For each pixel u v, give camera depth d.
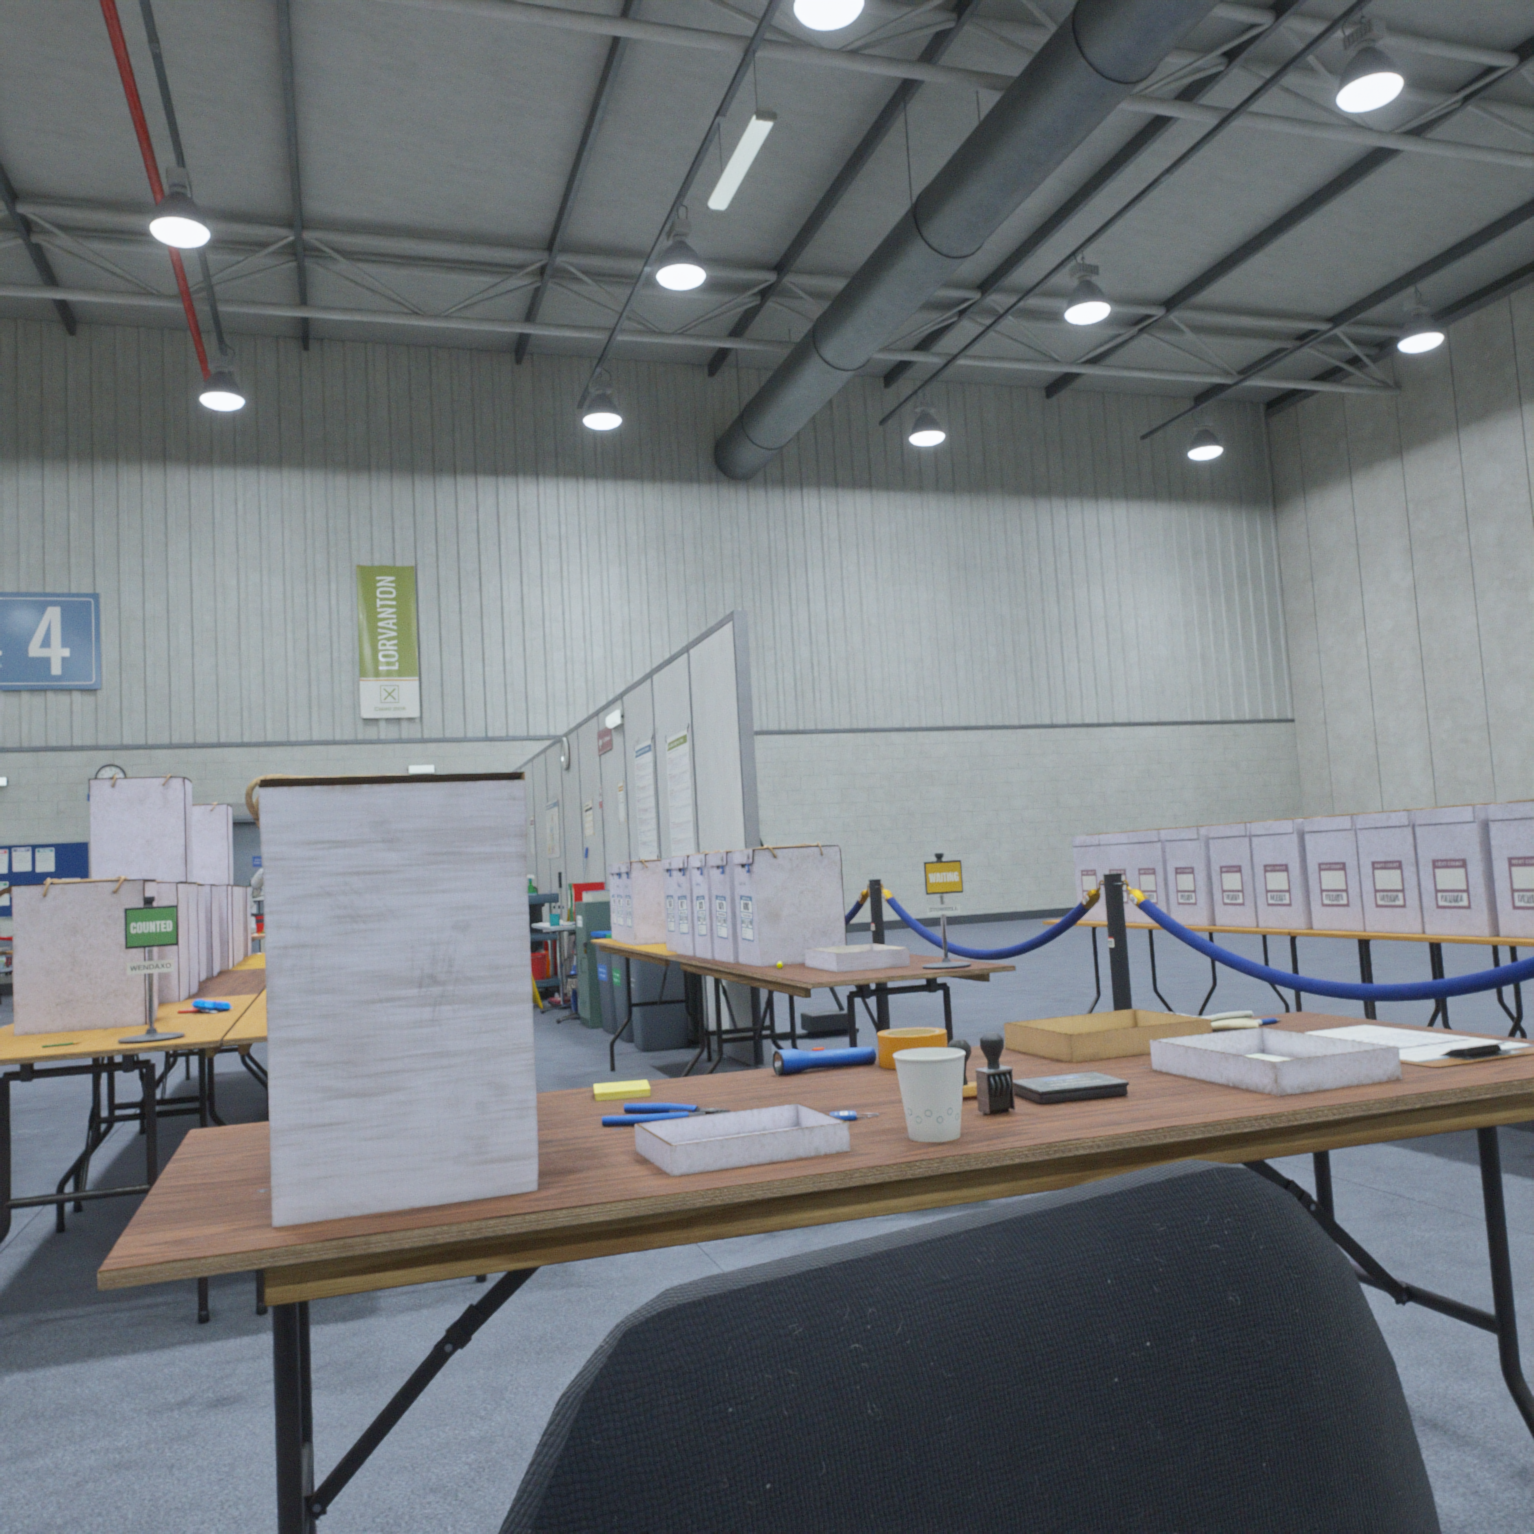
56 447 17.420
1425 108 14.277
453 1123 1.269
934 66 11.520
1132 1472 0.435
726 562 20.159
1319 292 18.938
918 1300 0.421
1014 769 21.298
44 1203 3.197
